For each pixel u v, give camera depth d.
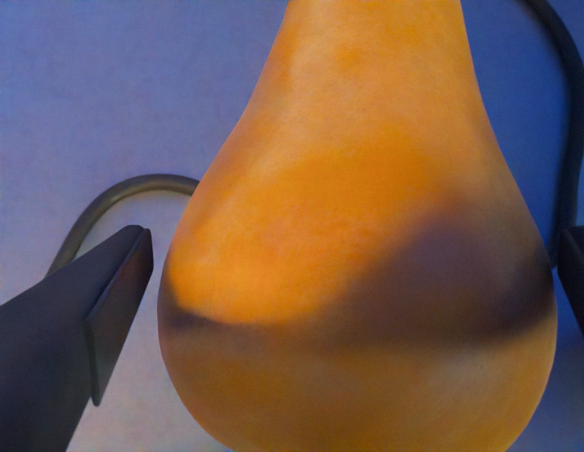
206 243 0.129
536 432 0.380
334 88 0.137
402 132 0.127
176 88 0.498
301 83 0.143
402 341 0.109
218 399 0.124
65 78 0.512
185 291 0.129
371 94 0.134
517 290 0.115
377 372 0.110
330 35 0.147
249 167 0.133
